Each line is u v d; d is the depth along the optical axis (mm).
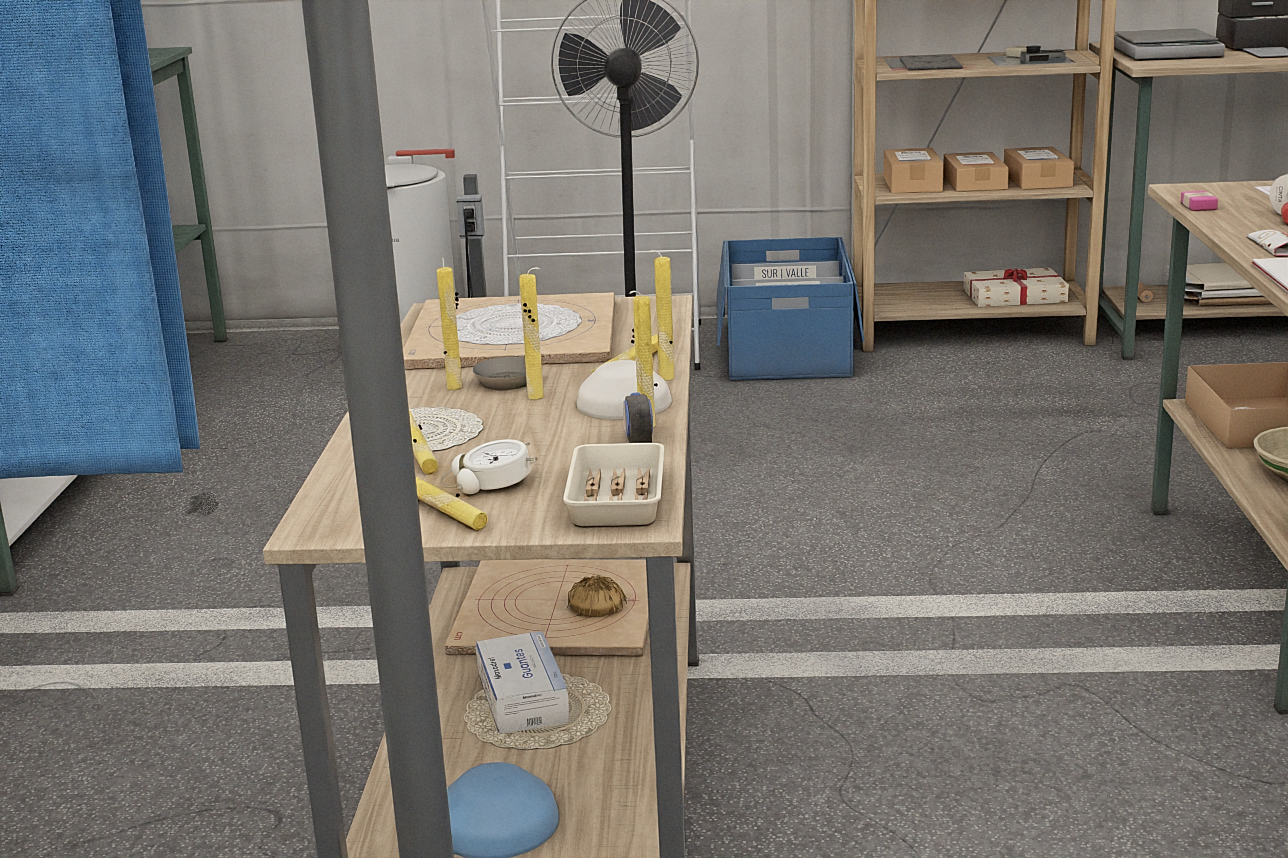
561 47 4525
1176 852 2669
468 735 2654
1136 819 2760
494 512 2155
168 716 3225
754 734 3067
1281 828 2718
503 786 2375
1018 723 3063
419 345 2796
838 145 5422
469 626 2971
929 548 3798
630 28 4516
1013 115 5356
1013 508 3991
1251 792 2820
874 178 4982
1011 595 3554
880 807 2826
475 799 2353
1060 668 3248
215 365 5348
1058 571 3656
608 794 2476
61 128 690
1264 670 3207
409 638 781
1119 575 3624
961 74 4858
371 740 3107
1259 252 3120
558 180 5506
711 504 4095
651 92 4525
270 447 4612
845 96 5364
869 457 4344
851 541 3853
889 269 5566
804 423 4606
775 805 2845
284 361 5356
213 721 3199
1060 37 5261
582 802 2459
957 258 5540
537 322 2531
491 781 2388
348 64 683
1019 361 5031
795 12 5270
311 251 5634
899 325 5432
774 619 3498
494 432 2438
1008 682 3207
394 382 738
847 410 4690
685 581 3151
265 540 4007
